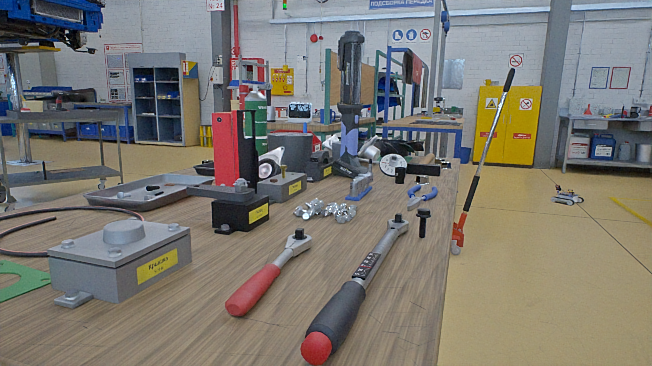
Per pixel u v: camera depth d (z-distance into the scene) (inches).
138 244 16.49
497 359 66.58
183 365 11.71
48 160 254.99
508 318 79.27
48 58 386.84
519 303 85.28
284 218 26.19
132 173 218.16
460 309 82.34
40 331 13.25
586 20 247.63
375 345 12.85
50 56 388.51
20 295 15.57
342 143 40.00
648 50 240.63
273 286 16.73
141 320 14.01
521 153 258.26
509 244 120.57
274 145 40.05
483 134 263.45
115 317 14.17
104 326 13.60
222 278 17.37
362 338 13.21
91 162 250.69
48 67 387.60
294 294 16.08
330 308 12.84
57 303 14.88
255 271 18.13
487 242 121.91
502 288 91.99
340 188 35.30
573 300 87.04
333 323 12.13
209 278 17.35
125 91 371.60
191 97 333.08
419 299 15.88
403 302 15.62
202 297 15.70
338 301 13.32
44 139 370.29
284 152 36.44
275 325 13.87
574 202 167.39
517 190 194.81
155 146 335.40
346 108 38.70
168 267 17.53
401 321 14.27
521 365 65.18
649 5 235.46
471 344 70.55
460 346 69.91
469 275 98.53
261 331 13.49
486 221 143.30
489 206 163.95
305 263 19.12
